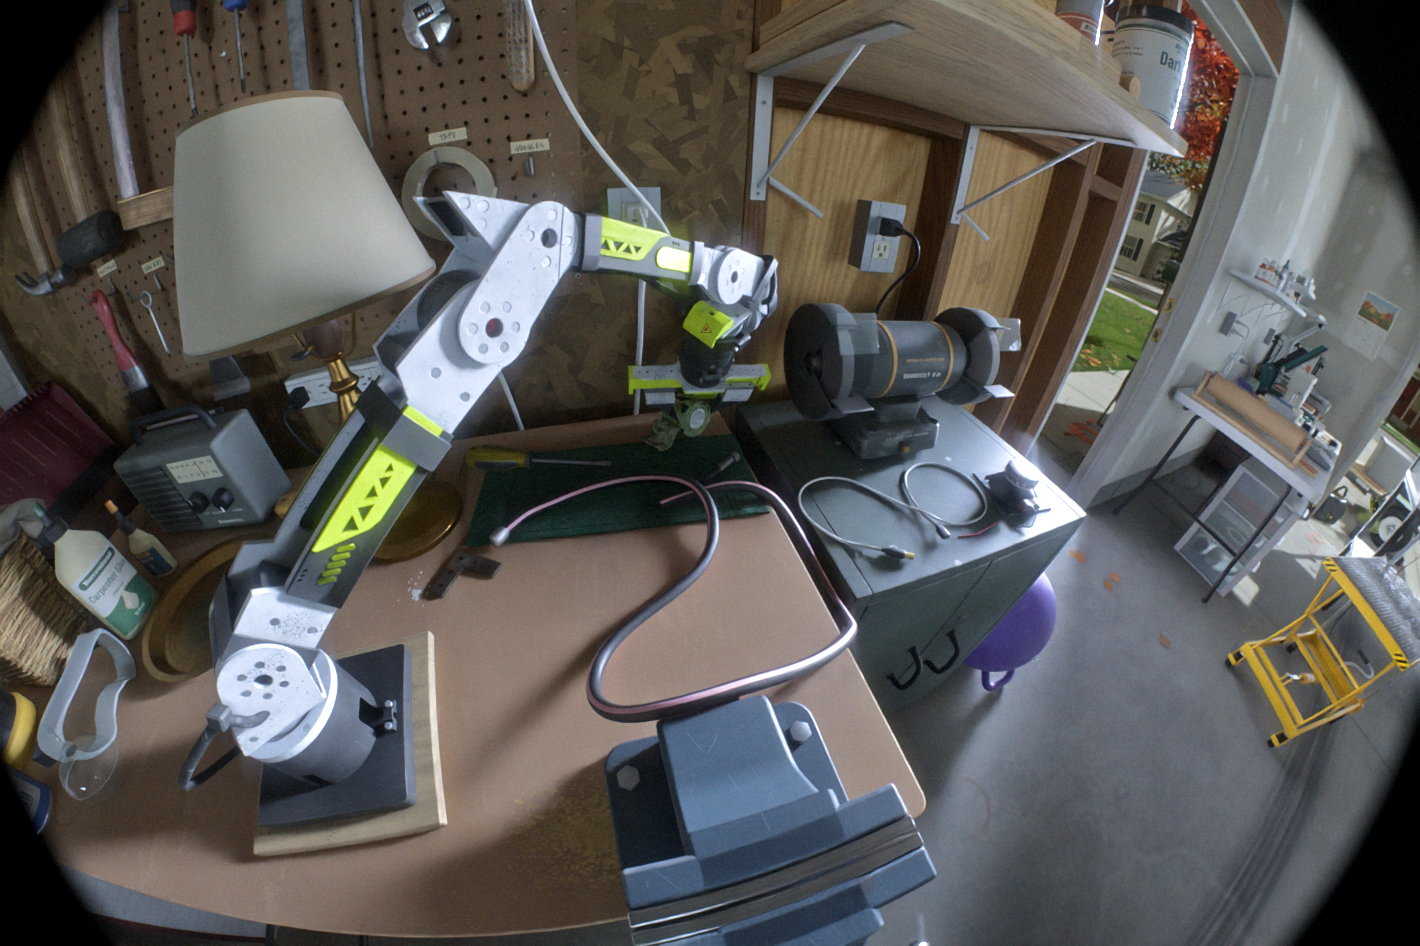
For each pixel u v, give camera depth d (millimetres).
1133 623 1204
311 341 300
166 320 360
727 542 469
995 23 188
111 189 224
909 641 625
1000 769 891
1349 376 1186
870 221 580
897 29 234
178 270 175
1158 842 617
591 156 474
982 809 815
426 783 243
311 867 179
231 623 155
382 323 501
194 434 361
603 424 651
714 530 458
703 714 256
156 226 287
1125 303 6927
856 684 338
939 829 793
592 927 640
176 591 322
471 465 532
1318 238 1035
